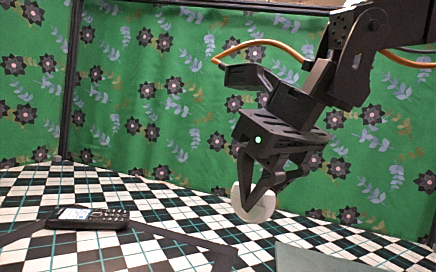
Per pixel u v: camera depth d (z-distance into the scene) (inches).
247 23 26.24
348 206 25.06
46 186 22.27
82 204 19.88
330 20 8.59
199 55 27.52
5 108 24.42
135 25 28.96
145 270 13.26
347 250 19.64
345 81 7.72
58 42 28.57
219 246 16.96
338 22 8.05
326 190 25.63
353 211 25.15
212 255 15.75
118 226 16.52
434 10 7.06
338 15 7.95
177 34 27.72
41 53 26.69
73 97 31.54
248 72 10.13
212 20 26.83
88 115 31.09
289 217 24.76
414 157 23.65
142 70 28.78
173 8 27.68
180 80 28.34
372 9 6.98
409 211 23.87
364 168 24.64
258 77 10.15
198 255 15.49
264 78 10.36
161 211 21.08
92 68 30.58
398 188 24.13
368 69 7.57
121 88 30.00
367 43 7.25
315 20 24.66
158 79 28.76
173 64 28.06
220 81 27.26
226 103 27.34
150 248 15.37
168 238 16.88
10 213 16.70
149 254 14.74
